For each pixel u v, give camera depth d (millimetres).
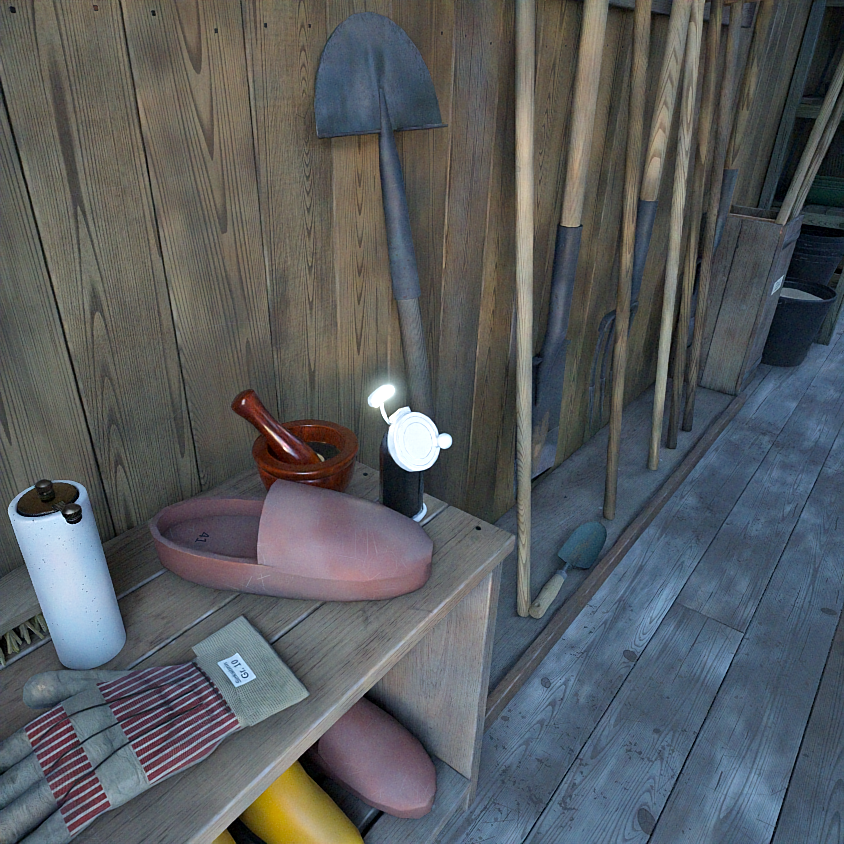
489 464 1418
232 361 770
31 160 538
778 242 1937
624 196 1254
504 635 1238
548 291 1372
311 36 711
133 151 601
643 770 1032
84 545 513
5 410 586
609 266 1592
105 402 660
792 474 1790
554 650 1236
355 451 741
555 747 1063
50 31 519
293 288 809
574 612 1284
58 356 607
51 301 586
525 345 1044
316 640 596
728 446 1911
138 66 580
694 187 1557
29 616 568
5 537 623
